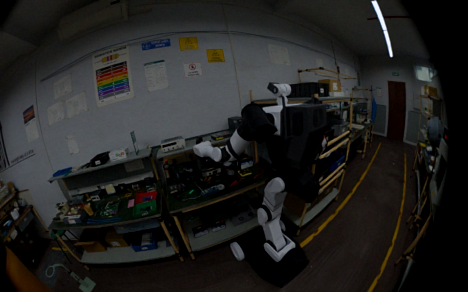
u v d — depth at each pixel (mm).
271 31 1483
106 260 906
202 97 1440
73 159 1126
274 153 674
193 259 1152
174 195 1083
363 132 1629
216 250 1256
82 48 894
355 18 899
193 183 1282
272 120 578
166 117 1376
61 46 764
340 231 947
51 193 1050
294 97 1049
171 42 1202
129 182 1321
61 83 898
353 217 1000
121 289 749
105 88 1110
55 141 1001
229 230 1290
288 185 678
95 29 865
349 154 2030
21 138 741
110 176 1312
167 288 846
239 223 1325
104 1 673
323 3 958
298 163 552
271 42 1522
